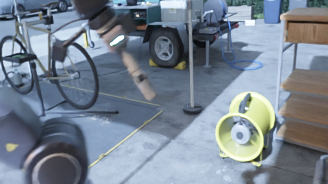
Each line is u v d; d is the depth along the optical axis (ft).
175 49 14.454
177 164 7.227
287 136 7.704
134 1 16.409
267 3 25.771
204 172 6.861
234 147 7.204
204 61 15.919
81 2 1.225
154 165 7.251
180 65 14.703
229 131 7.538
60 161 1.317
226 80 12.792
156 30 14.768
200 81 12.894
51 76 10.198
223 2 15.867
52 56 1.371
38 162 1.292
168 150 7.847
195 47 19.274
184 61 14.814
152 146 8.090
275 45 18.321
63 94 9.998
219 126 6.876
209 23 15.777
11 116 1.234
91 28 1.322
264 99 7.406
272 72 13.404
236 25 16.642
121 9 16.415
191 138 8.356
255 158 7.248
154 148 7.987
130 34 16.603
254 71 13.714
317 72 8.109
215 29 14.454
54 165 1.311
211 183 6.476
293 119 7.437
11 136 1.253
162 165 7.229
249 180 6.486
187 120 9.432
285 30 6.935
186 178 6.698
